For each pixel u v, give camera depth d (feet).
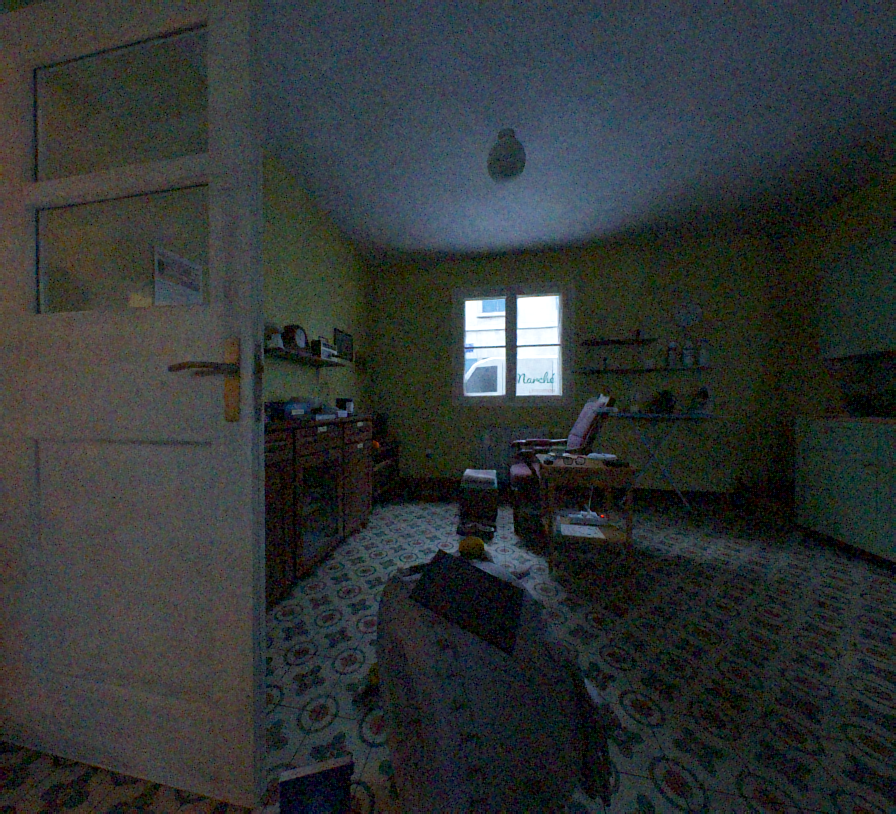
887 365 6.817
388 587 2.660
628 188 7.429
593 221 8.767
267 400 6.272
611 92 5.144
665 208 8.188
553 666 2.099
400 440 11.530
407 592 2.355
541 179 7.130
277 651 3.956
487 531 7.243
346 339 9.511
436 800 1.750
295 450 4.901
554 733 1.920
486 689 1.884
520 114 5.533
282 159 6.543
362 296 10.714
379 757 2.766
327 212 8.347
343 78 4.920
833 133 5.925
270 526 4.359
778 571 5.843
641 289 10.000
